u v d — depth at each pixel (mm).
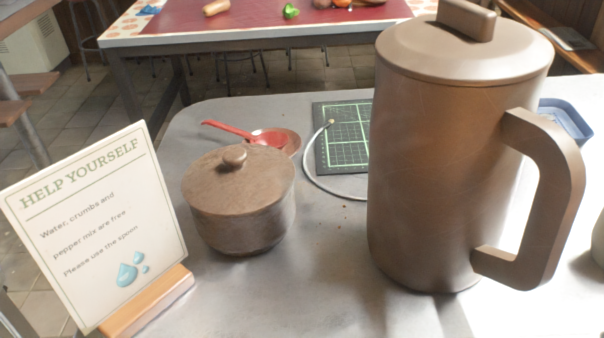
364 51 3235
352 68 3010
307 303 377
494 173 294
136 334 363
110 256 339
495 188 304
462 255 341
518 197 467
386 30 320
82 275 324
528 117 257
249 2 1965
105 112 2718
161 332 363
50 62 3067
